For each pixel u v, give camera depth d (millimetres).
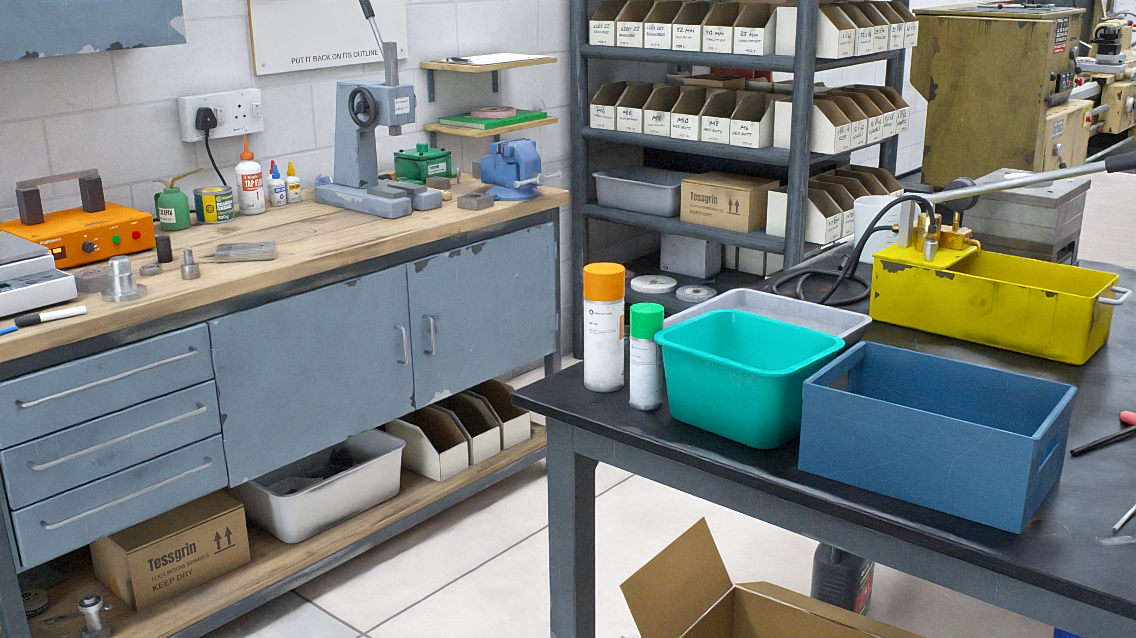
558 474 1769
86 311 2087
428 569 2845
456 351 2867
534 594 2729
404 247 2637
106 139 2681
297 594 2736
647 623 2098
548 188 3099
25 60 2486
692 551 2259
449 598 2716
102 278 2216
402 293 2673
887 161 3934
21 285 2070
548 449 1769
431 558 2896
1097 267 2365
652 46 3688
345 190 2898
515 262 2973
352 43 3183
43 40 2272
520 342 3060
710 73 4267
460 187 3127
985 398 1478
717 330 1704
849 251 2506
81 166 2646
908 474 1365
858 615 2317
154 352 2178
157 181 2699
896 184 3918
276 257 2439
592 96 4107
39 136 2550
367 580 2796
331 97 3184
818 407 1420
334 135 3222
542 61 3480
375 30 2849
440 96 3515
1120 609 1164
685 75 4348
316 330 2493
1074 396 1383
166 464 2254
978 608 2638
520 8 3711
